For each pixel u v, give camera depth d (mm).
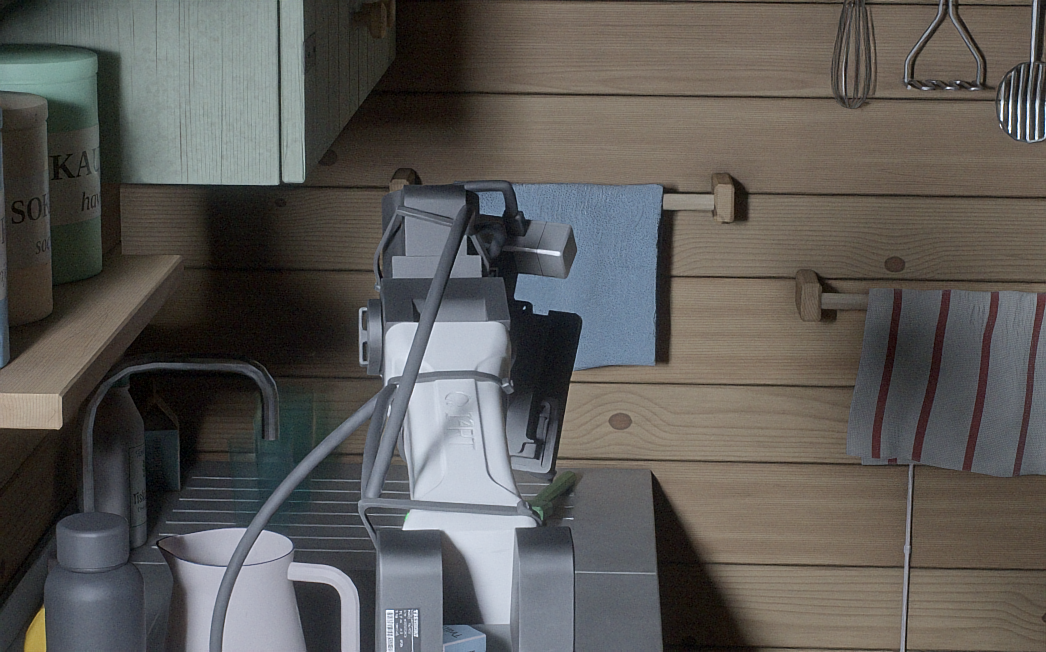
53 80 1731
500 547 1109
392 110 2712
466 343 1235
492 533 1104
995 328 2650
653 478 2794
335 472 2763
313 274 2757
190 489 2692
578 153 2714
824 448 2779
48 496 2409
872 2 2667
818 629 2827
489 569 1115
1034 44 2632
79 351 1561
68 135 1745
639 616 2298
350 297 2761
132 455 2458
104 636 1746
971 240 2719
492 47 2692
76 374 1502
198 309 2771
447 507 1106
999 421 2669
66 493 2491
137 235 2755
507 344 1244
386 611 1080
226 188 2740
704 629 2833
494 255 1378
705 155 2709
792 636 2830
